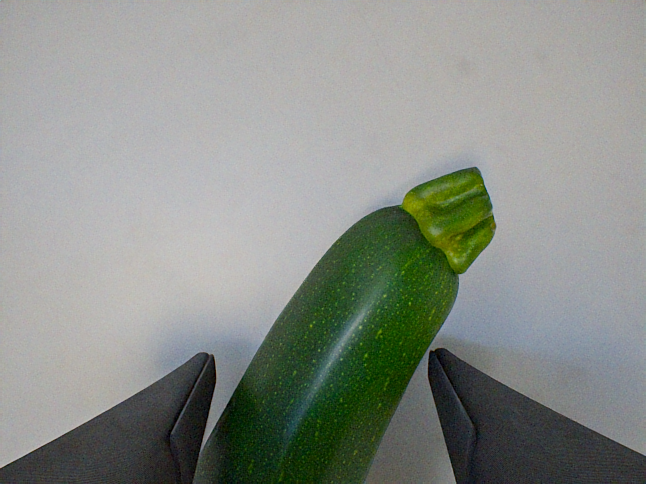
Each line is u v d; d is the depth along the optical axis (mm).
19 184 150
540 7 147
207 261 152
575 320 154
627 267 153
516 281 153
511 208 151
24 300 152
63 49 147
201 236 151
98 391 154
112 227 151
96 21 146
